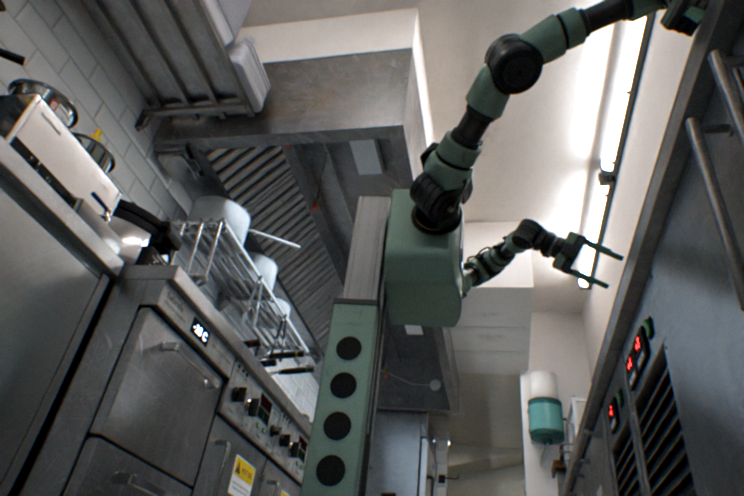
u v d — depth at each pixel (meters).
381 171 3.013
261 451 1.772
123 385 1.133
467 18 2.617
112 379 1.139
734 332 0.649
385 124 2.180
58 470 1.040
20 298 1.041
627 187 2.929
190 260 2.256
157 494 1.169
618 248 3.175
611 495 1.417
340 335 1.299
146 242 1.547
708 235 0.719
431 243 1.342
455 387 4.375
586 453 1.818
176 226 2.589
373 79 2.358
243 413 1.618
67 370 1.149
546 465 4.007
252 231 2.726
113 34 2.074
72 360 1.178
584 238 1.580
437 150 1.252
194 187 2.628
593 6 1.085
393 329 4.595
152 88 2.278
